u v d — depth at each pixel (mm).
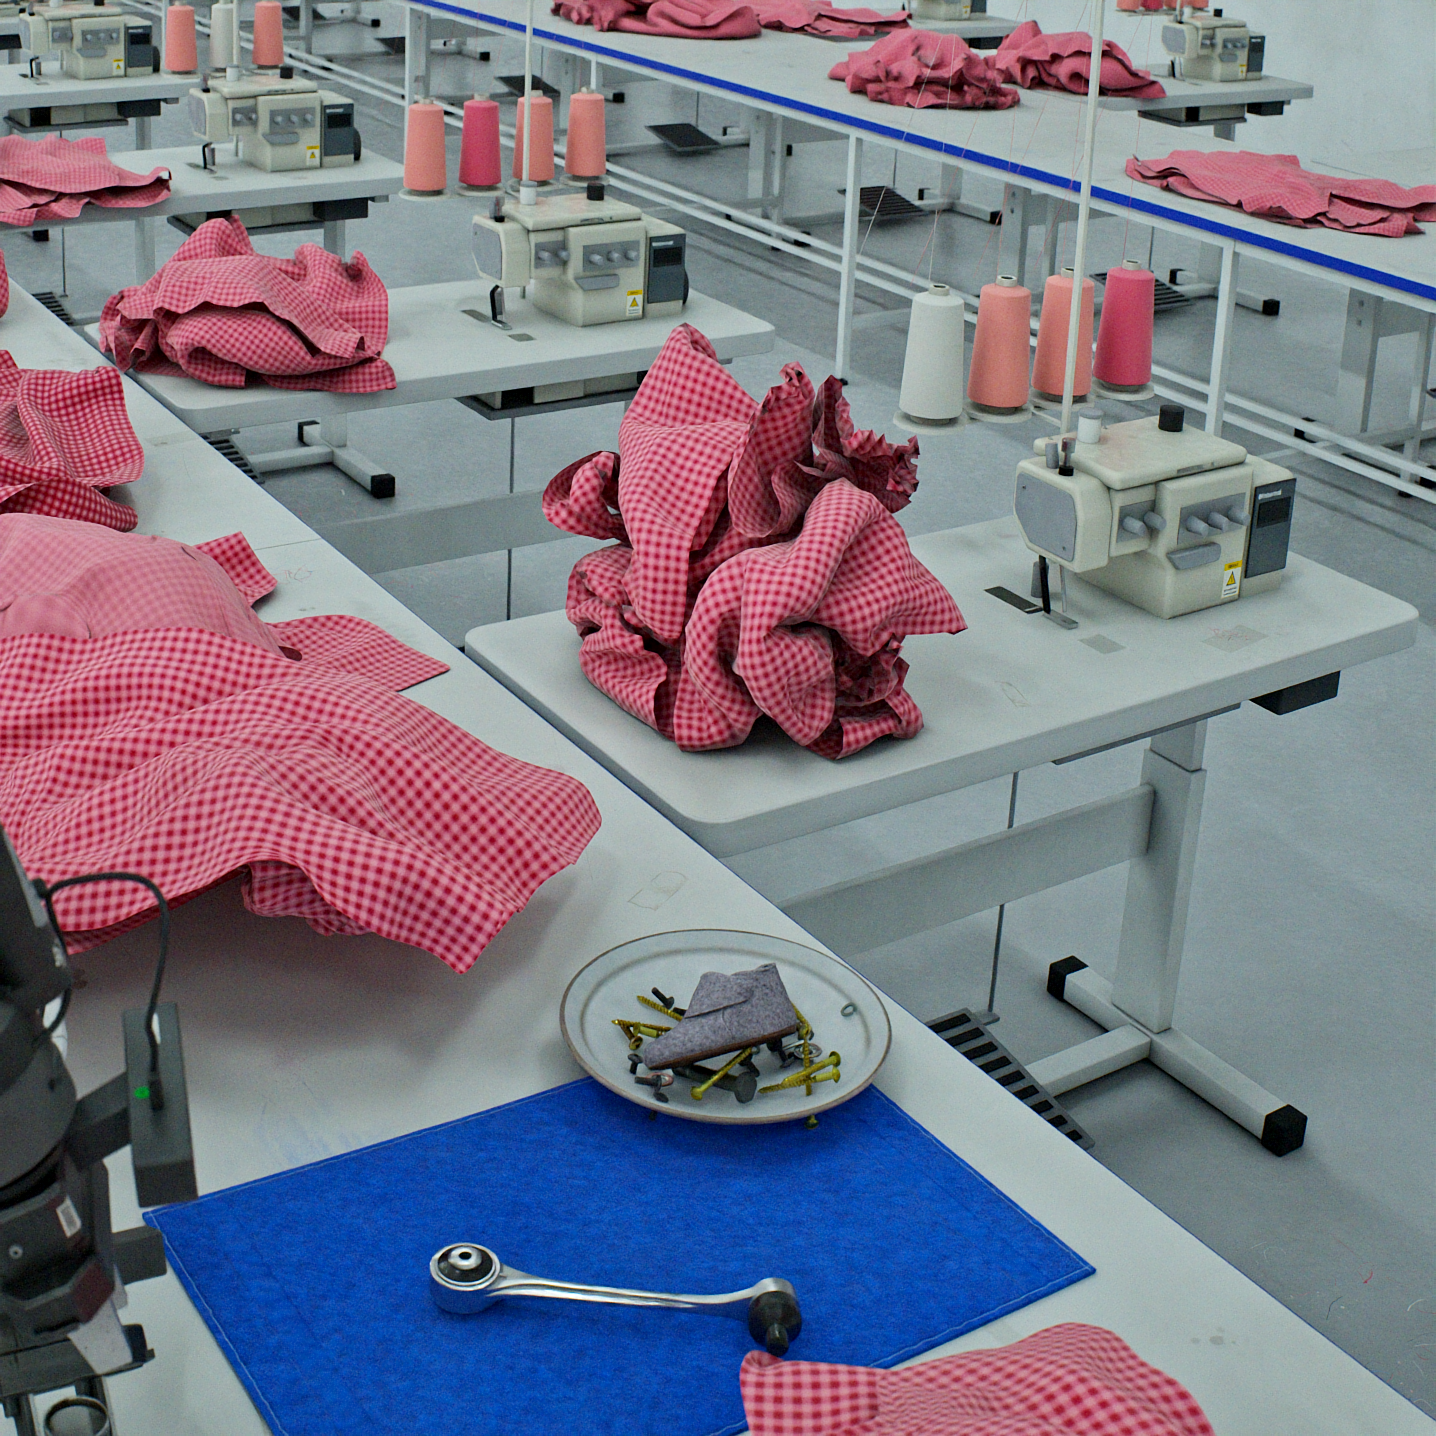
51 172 4889
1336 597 2798
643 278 4002
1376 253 4806
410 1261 1510
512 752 2309
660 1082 1678
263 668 2078
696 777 2268
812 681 2246
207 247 3907
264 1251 1511
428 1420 1355
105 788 1865
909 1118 1693
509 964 1906
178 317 3538
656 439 2445
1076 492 2624
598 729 2370
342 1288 1478
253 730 1936
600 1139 1658
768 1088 1697
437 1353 1418
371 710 1980
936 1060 1779
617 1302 1443
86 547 2217
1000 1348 1276
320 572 2778
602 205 3993
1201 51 7216
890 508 2416
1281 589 2822
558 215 3899
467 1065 1755
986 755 2356
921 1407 1165
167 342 3557
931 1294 1488
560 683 2482
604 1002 1789
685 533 2367
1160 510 2668
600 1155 1638
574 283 3926
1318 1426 1356
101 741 1965
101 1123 1027
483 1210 1569
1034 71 6901
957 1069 1767
